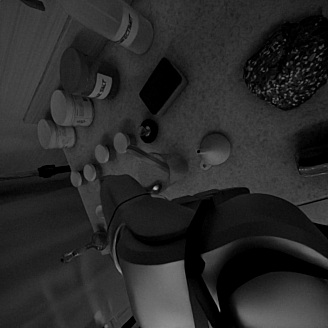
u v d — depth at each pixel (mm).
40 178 1215
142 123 437
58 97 507
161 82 368
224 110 336
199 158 379
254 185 325
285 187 298
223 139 335
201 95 357
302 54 230
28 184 1225
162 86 368
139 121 459
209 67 340
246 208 83
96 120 560
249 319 65
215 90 340
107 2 397
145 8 401
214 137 340
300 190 287
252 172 323
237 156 334
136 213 110
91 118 559
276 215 72
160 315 79
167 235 84
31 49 438
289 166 290
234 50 312
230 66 319
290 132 283
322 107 258
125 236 99
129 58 448
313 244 62
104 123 540
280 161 297
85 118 544
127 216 115
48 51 460
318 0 244
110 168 554
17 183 1135
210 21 327
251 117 312
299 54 231
